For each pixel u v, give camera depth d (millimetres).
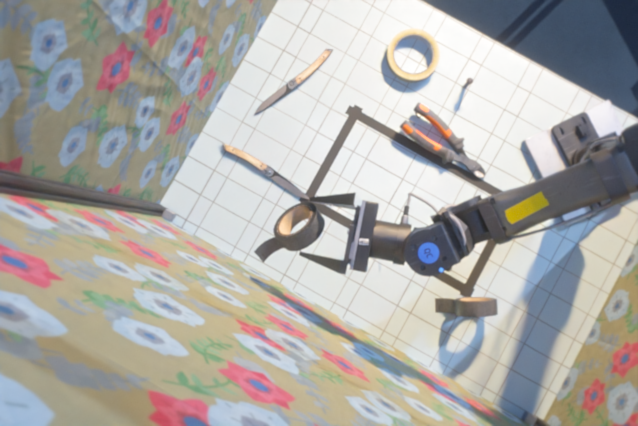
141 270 538
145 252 633
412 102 1064
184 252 783
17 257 379
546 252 1049
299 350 574
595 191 650
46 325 298
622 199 644
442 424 604
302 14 1073
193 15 762
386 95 1065
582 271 1048
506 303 1043
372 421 464
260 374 421
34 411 216
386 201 1052
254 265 1043
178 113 898
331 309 1039
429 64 1069
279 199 1051
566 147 1037
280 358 501
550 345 1039
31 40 487
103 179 767
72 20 525
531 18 1877
